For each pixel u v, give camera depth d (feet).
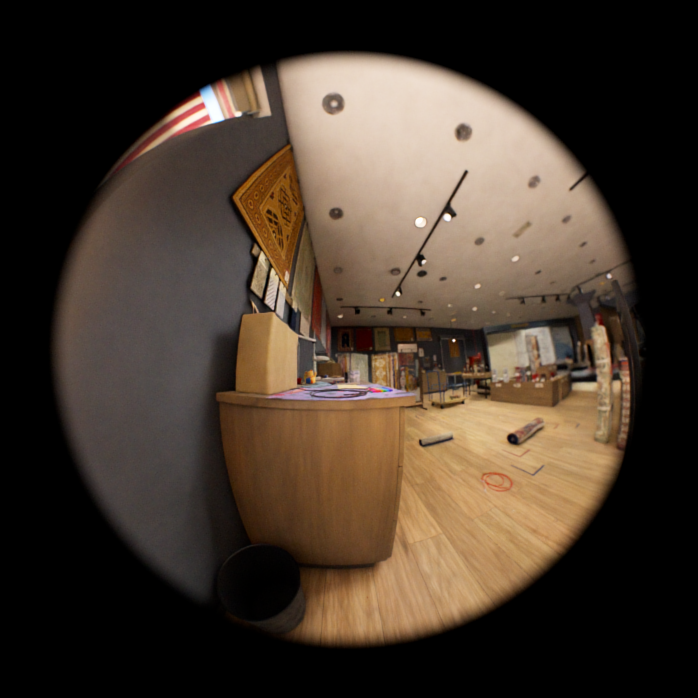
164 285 0.654
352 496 1.097
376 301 12.901
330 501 1.077
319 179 3.185
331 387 2.482
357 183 3.399
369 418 1.260
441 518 1.525
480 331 20.149
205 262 1.062
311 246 6.112
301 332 5.182
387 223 5.150
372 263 7.974
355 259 7.647
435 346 19.661
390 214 4.667
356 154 2.357
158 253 0.518
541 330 13.235
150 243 0.419
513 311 12.119
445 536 1.114
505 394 7.448
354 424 1.247
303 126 1.381
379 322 18.488
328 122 1.350
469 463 2.951
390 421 1.259
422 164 2.397
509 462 2.225
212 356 1.320
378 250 6.896
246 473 1.088
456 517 1.423
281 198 2.323
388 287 10.572
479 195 2.787
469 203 3.286
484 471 2.374
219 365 1.431
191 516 0.478
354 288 10.777
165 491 0.394
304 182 3.228
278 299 2.915
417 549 1.031
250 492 1.040
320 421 1.242
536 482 1.134
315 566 0.841
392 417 1.266
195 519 0.494
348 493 1.104
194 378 1.040
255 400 1.218
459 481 2.391
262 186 1.532
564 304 7.251
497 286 8.355
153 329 0.608
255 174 1.244
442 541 1.039
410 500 2.233
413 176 2.896
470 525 1.126
